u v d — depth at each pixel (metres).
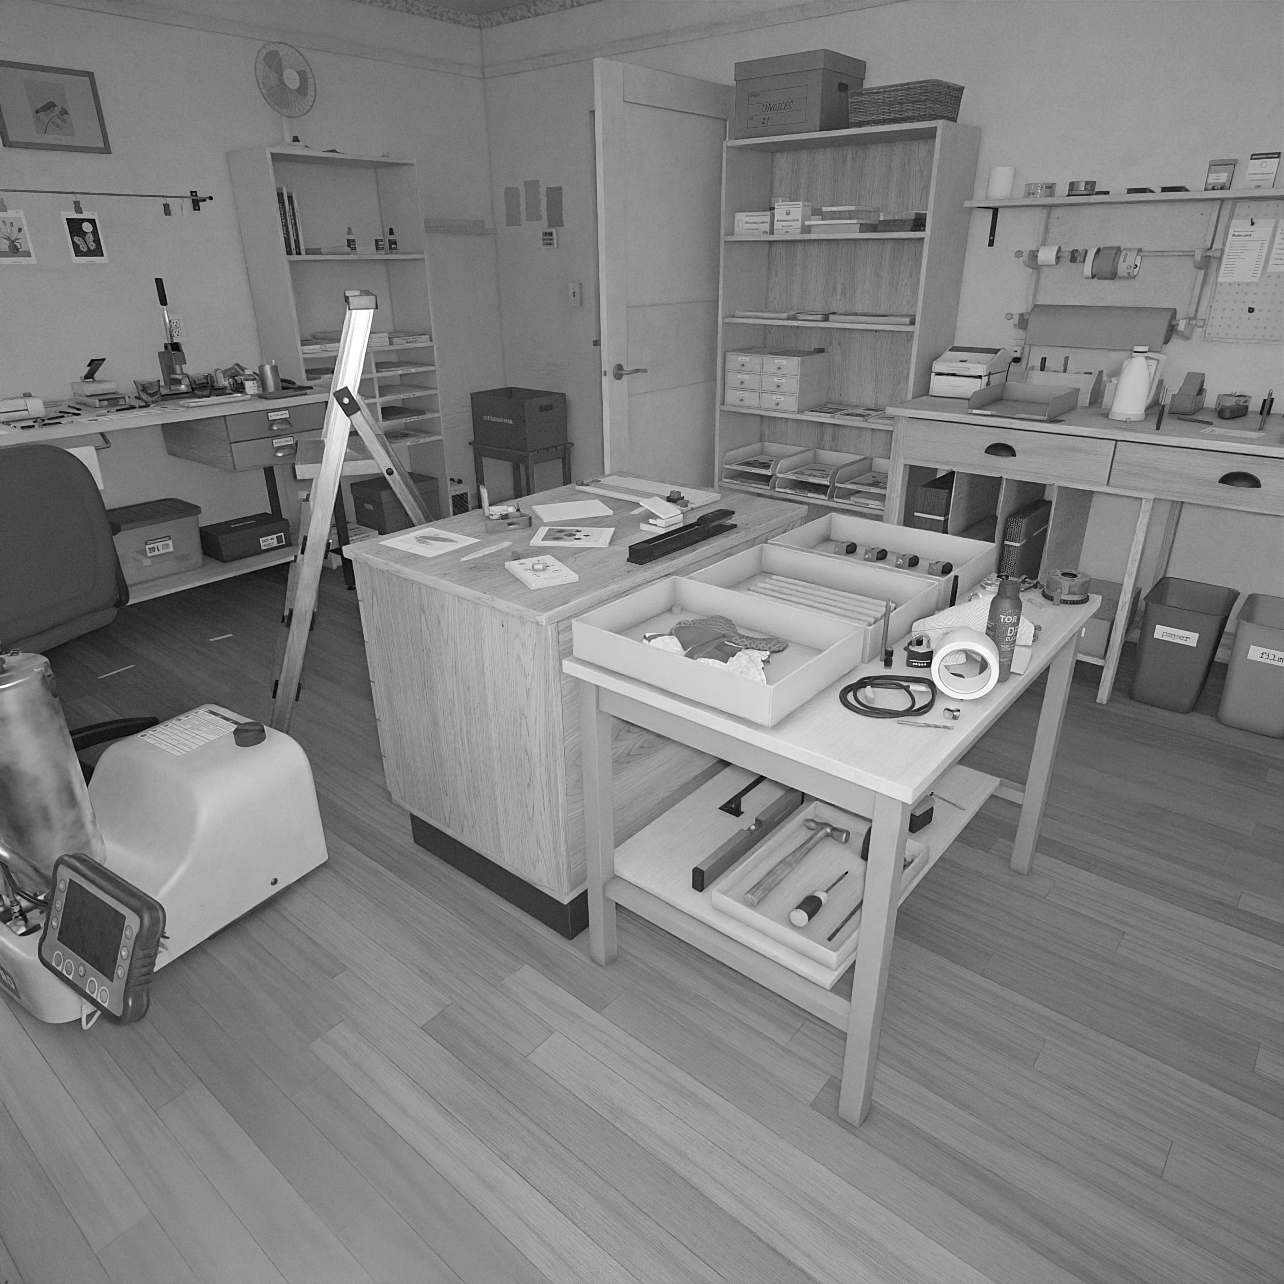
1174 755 2.652
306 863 2.128
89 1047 1.702
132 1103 1.589
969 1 3.093
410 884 2.135
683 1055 1.675
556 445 4.898
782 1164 1.473
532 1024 1.745
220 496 4.087
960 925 1.992
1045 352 3.297
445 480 4.671
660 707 1.482
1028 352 3.315
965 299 3.418
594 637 1.540
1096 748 2.692
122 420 3.058
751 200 3.677
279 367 3.999
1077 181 2.961
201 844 1.872
